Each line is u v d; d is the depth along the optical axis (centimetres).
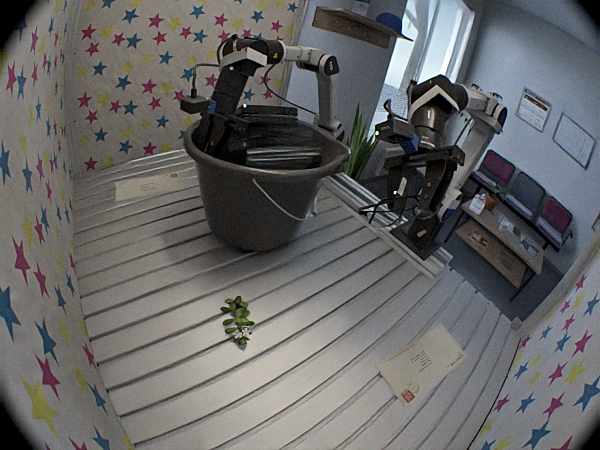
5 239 13.0
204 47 74.7
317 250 68.6
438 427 36.6
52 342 18.2
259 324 50.0
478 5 207.7
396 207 40.7
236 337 43.7
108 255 51.2
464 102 42.0
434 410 39.6
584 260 38.7
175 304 47.7
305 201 56.2
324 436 34.4
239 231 56.7
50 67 28.2
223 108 47.1
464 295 66.1
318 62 60.0
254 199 49.8
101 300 42.5
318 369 44.3
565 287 44.0
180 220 65.9
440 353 50.4
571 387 17.9
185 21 63.5
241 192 48.7
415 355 49.4
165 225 63.3
